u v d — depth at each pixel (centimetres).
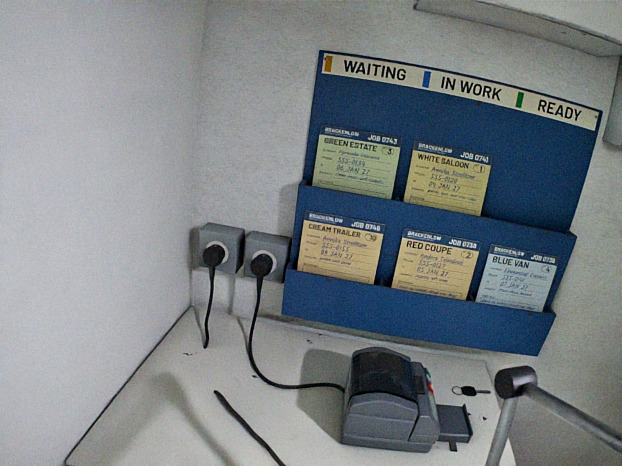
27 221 34.5
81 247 44.7
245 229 78.2
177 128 64.9
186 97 65.6
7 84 28.0
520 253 66.5
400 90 63.7
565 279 71.5
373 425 51.8
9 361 33.1
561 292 72.6
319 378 68.3
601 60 55.8
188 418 54.7
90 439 46.5
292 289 72.6
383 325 72.5
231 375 65.6
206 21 64.3
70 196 41.0
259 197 75.2
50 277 39.3
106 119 45.0
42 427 38.4
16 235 33.2
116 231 52.3
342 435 53.6
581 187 64.1
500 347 70.6
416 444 52.8
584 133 60.6
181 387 60.6
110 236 51.0
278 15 62.4
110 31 40.8
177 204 71.0
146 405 55.3
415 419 50.8
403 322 71.6
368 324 72.9
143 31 47.6
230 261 75.6
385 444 53.2
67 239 41.7
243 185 74.9
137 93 50.5
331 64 63.8
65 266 41.9
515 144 63.7
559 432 86.4
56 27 32.0
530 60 58.5
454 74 61.3
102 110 43.7
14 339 33.9
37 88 32.0
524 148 63.6
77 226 43.3
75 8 33.7
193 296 86.3
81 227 44.1
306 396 63.6
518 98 60.7
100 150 45.2
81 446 44.9
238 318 82.2
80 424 46.7
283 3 61.6
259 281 72.5
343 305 72.2
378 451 53.9
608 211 65.1
